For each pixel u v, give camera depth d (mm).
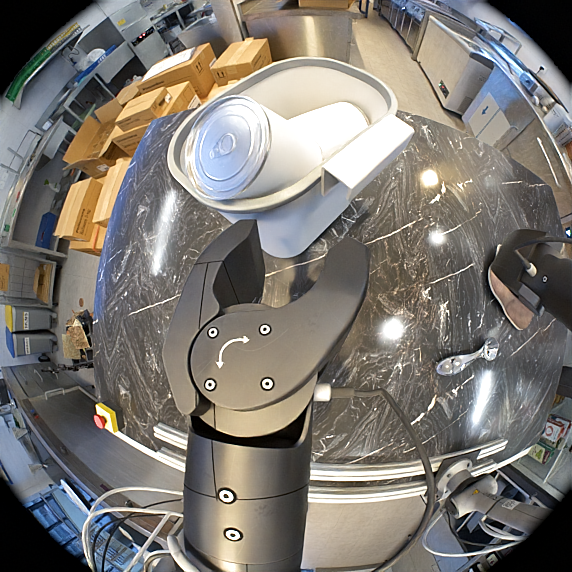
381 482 343
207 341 87
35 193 1111
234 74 688
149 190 468
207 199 157
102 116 719
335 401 379
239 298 147
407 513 959
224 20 505
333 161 137
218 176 141
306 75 201
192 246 436
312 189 173
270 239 260
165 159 475
